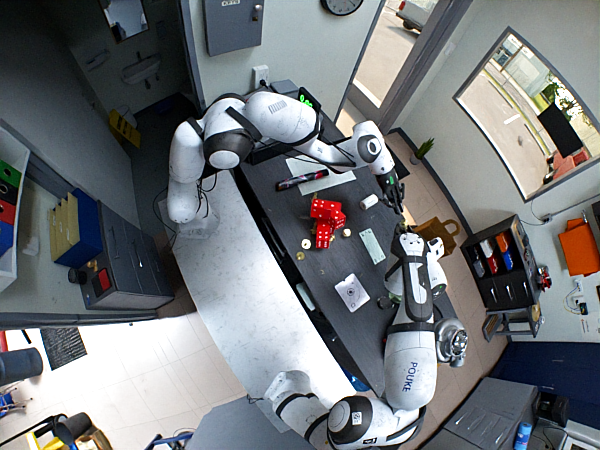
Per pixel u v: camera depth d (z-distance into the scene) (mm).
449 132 1935
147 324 1478
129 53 1270
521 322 1594
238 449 659
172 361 1417
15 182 263
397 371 300
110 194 1268
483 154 1659
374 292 880
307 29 778
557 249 1072
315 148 613
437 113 1941
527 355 1347
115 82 1450
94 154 1075
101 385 1098
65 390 895
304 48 901
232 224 1005
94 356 1195
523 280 1357
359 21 806
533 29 488
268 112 406
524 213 1410
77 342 1172
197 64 690
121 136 2021
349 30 861
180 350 1469
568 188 829
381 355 792
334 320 819
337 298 850
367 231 964
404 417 256
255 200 1432
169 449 1025
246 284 928
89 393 1005
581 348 707
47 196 580
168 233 938
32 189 470
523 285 1363
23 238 360
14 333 841
